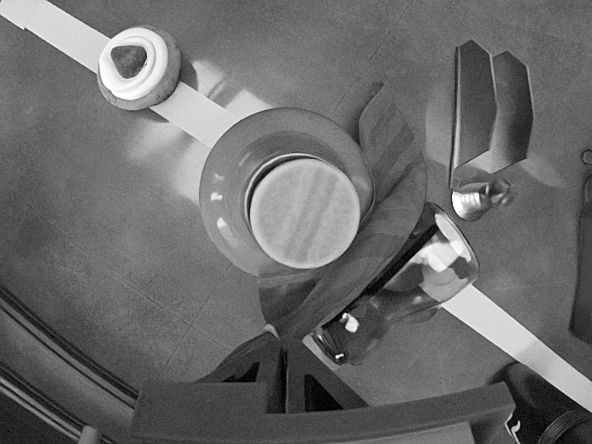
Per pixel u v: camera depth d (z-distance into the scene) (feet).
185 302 1.137
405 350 1.202
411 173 0.933
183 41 1.031
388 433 0.221
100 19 0.998
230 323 1.153
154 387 0.265
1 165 1.037
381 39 1.064
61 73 1.014
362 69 1.074
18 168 1.044
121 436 1.194
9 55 0.988
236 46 1.044
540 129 1.130
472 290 1.188
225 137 0.736
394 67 1.078
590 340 1.173
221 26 1.032
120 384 1.135
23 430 3.953
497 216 1.160
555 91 1.115
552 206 1.171
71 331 1.129
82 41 1.004
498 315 1.210
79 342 1.135
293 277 0.766
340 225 0.414
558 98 1.119
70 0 0.979
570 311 1.239
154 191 1.087
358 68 1.073
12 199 1.056
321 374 0.367
